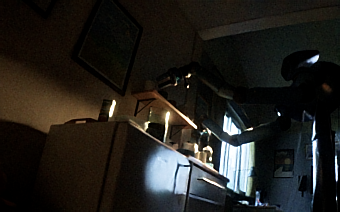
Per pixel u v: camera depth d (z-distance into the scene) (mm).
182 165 1151
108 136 875
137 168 871
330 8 2018
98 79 1452
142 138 913
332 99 1300
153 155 962
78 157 910
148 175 921
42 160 1030
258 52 4065
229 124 3699
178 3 2400
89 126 955
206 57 2944
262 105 4921
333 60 3648
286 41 3732
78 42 1316
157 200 954
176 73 1390
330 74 1178
